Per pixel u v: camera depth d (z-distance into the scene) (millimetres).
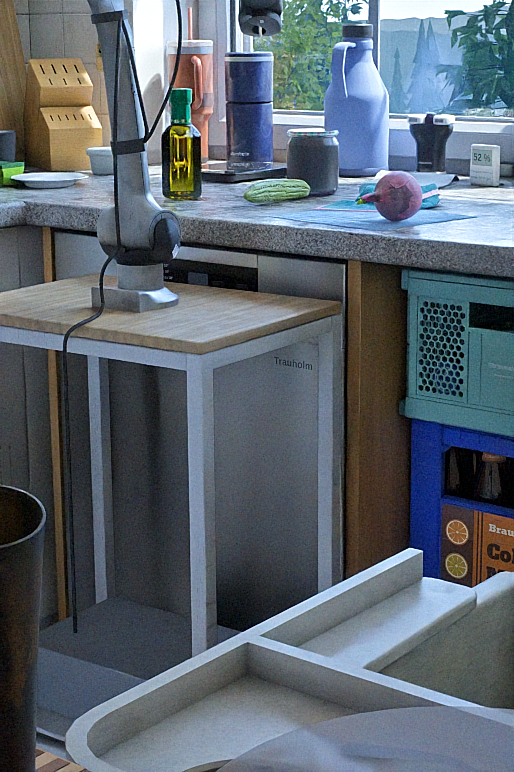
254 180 2752
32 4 3190
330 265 2109
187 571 2407
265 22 2279
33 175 2732
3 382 2498
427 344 2215
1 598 637
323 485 2123
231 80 2949
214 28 3129
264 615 2318
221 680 956
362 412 2129
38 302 2085
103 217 2052
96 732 864
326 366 2080
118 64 1892
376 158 2788
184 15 3135
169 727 905
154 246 1996
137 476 2438
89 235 2404
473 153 2629
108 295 2030
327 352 2074
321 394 2094
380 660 1004
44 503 2616
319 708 928
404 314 2181
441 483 2216
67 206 2397
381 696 910
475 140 2787
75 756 822
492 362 2085
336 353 2078
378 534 2211
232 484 2308
